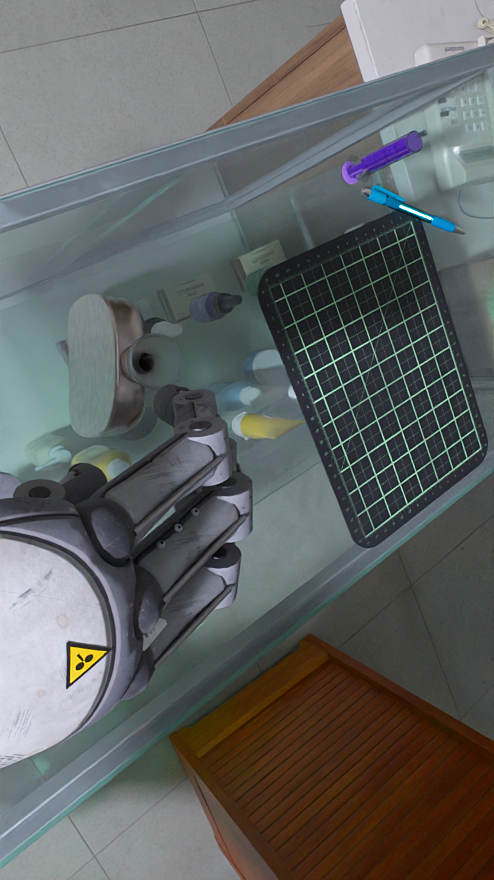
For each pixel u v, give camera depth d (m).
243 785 1.405
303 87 1.004
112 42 1.436
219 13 1.570
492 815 1.142
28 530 0.130
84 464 0.240
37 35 1.352
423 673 2.087
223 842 1.583
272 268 0.542
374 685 1.556
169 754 1.614
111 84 1.440
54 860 1.473
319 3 1.724
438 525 2.085
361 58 0.889
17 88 1.337
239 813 1.303
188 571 0.167
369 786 1.290
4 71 1.322
